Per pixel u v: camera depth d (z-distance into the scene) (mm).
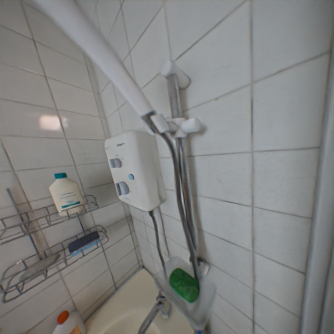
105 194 543
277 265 212
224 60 188
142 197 318
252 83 172
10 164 338
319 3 122
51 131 403
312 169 154
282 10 138
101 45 106
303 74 140
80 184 468
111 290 569
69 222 442
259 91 169
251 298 266
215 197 262
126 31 316
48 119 397
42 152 387
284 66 148
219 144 227
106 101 498
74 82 450
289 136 161
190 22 207
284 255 201
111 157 389
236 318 313
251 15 156
